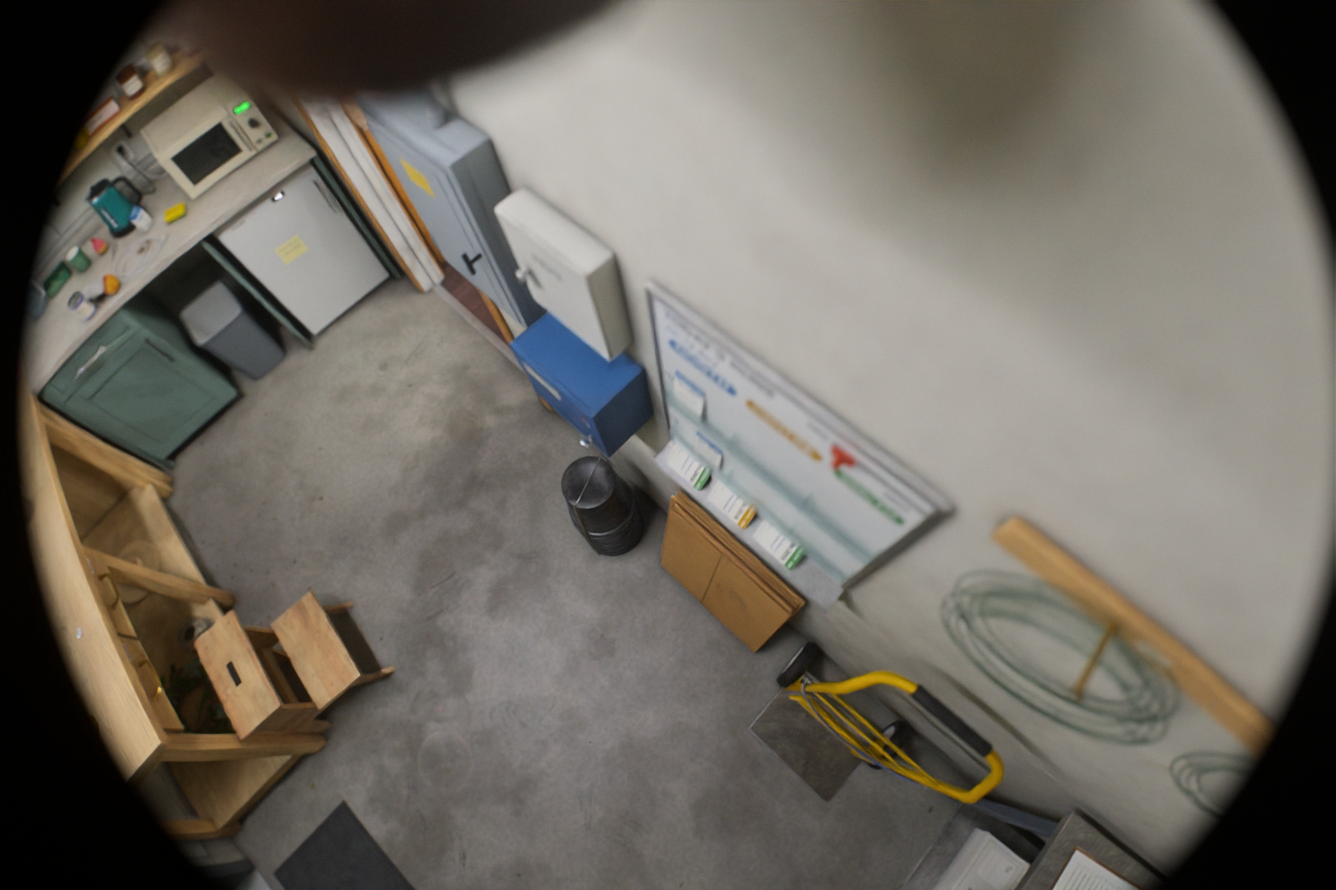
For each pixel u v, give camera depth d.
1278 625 0.455
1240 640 0.510
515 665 2.200
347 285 2.853
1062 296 0.425
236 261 2.709
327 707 2.138
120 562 1.777
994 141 0.379
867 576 1.200
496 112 0.897
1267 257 0.292
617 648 2.217
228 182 2.181
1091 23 0.283
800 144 0.510
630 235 0.875
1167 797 0.875
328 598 2.328
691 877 1.869
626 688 2.153
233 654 1.760
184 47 0.146
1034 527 0.658
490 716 2.121
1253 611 0.474
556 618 2.273
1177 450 0.436
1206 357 0.366
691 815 1.958
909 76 0.390
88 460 2.102
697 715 2.104
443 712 2.129
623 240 0.904
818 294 0.648
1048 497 0.602
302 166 2.302
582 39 0.196
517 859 1.904
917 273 0.520
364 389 2.762
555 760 2.050
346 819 1.955
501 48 0.175
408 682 2.179
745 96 0.514
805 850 1.892
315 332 2.869
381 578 2.361
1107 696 0.801
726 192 0.636
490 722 2.111
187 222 2.096
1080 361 0.454
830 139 0.482
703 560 1.965
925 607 1.087
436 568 2.374
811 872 1.860
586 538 2.104
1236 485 0.411
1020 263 0.434
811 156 0.511
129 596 2.154
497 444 2.609
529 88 0.772
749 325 0.809
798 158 0.524
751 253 0.684
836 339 0.685
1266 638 0.478
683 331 0.949
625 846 1.919
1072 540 0.620
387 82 0.175
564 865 1.894
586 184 0.858
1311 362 0.304
